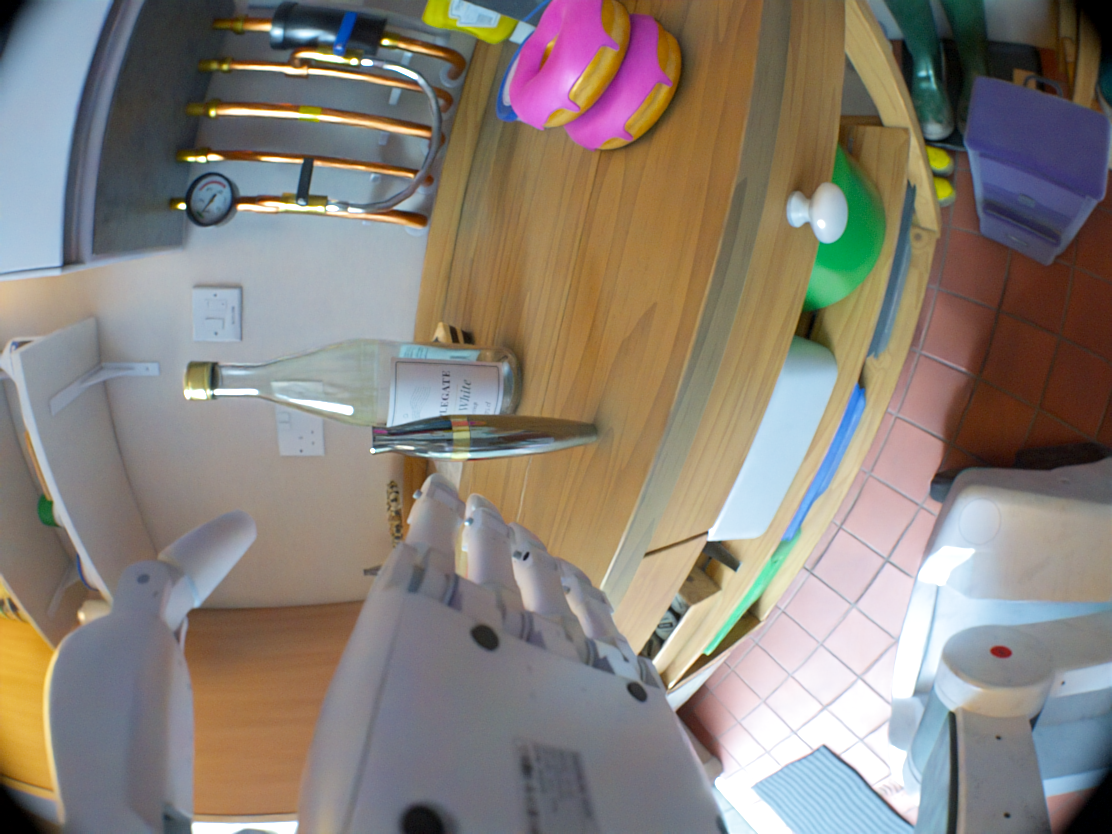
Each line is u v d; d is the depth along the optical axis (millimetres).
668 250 190
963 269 462
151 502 444
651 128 192
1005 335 395
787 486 480
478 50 418
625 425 223
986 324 432
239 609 609
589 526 252
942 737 151
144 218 231
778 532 493
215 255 389
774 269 208
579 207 262
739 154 144
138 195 206
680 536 288
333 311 522
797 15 128
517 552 122
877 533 652
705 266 169
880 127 303
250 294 442
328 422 588
